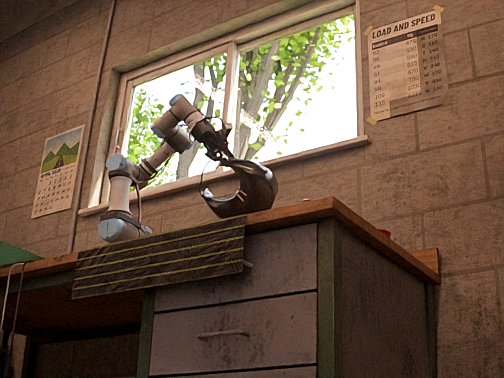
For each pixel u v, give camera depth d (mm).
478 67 2248
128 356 2560
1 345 2926
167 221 2713
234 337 1524
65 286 2075
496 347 1885
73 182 3117
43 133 3418
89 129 3184
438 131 2239
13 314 2459
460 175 2140
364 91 2453
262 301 1522
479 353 1903
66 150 3241
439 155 2204
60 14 3803
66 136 3285
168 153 2334
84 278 1779
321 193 2384
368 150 2350
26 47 3871
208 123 2221
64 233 3027
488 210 2049
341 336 1430
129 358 2554
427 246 2108
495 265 1977
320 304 1445
